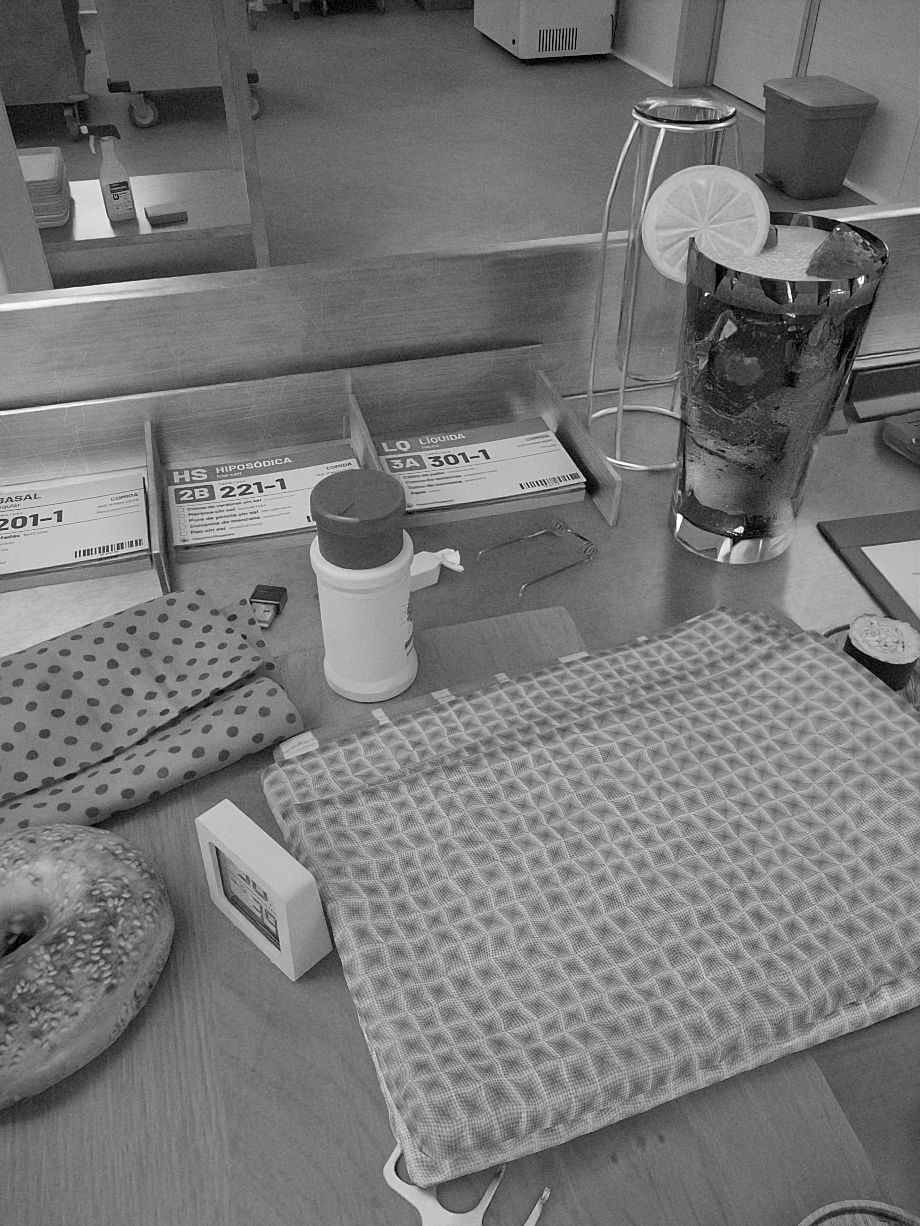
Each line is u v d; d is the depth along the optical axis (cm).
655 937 32.4
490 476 56.0
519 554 52.3
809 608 48.8
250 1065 31.7
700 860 34.6
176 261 322.1
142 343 55.6
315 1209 28.5
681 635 45.9
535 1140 28.8
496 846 35.1
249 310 56.0
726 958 31.7
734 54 468.1
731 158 402.5
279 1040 32.3
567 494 55.5
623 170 391.4
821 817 36.0
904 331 68.7
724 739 39.1
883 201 360.5
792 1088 31.0
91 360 55.5
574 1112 28.0
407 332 59.3
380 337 59.0
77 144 422.4
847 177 378.5
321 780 38.6
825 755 37.9
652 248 45.1
